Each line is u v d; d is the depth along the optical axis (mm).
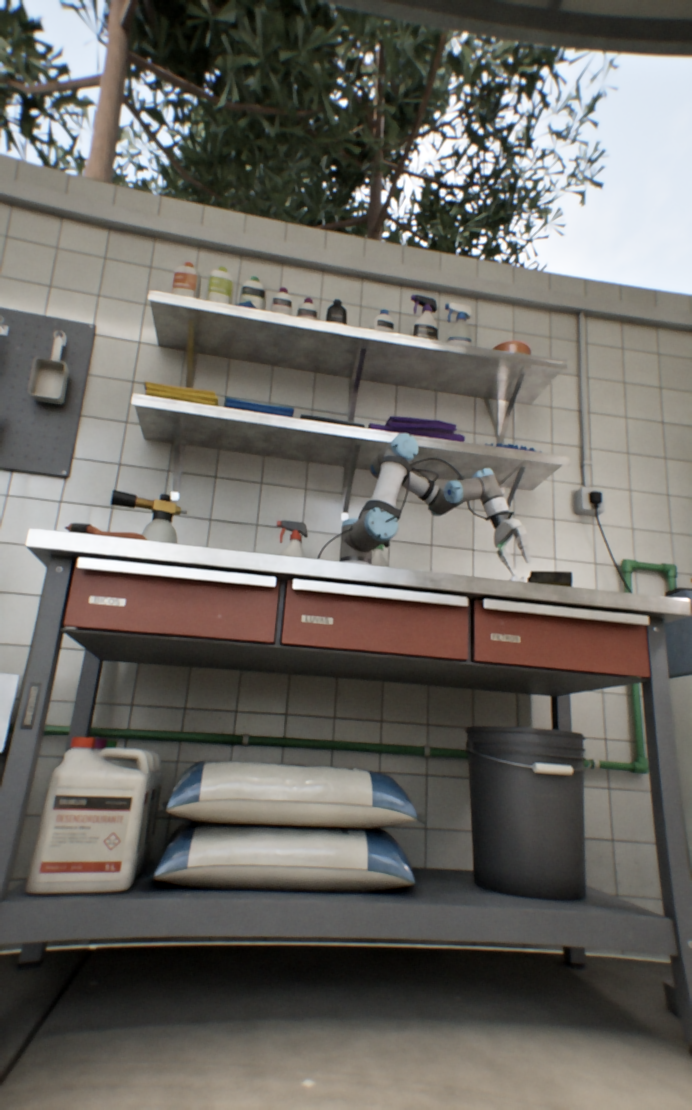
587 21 3160
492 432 2437
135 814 1365
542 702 2186
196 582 1449
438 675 1749
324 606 1486
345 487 2265
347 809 1461
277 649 1486
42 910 1252
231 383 2297
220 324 2147
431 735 2089
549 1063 1263
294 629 1460
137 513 2112
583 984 1713
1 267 2257
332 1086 1108
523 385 2379
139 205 2419
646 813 2149
